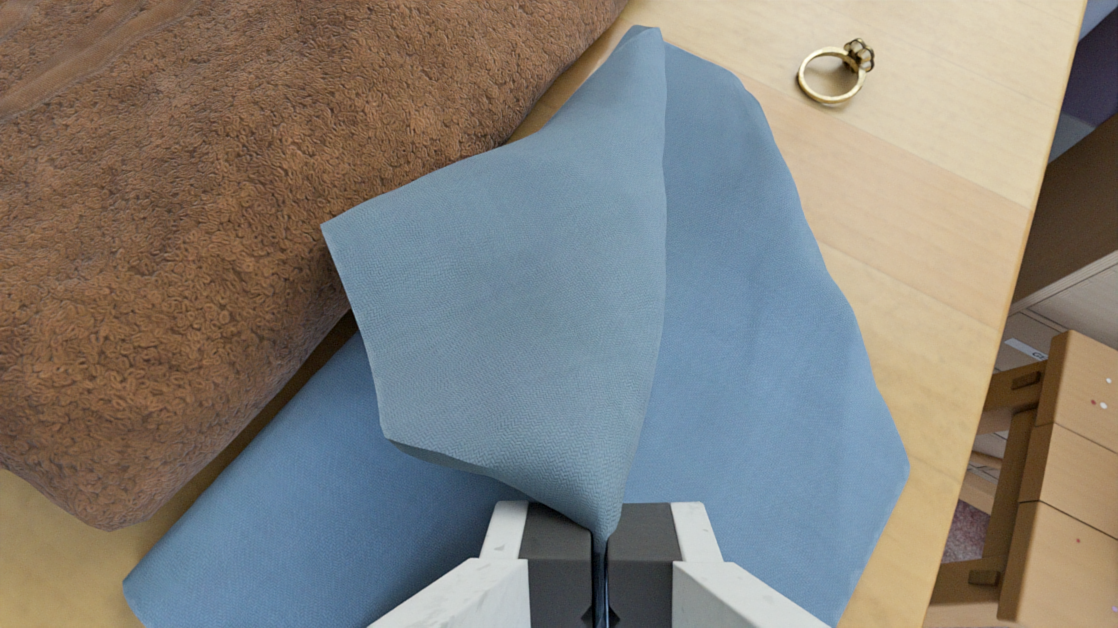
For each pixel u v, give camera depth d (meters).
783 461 0.145
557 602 0.077
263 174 0.127
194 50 0.144
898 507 0.144
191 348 0.115
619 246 0.122
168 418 0.114
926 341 0.162
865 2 0.212
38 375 0.106
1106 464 0.410
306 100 0.135
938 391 0.156
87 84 0.139
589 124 0.148
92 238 0.120
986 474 0.797
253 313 0.123
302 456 0.132
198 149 0.127
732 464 0.144
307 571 0.127
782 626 0.061
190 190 0.123
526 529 0.082
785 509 0.141
